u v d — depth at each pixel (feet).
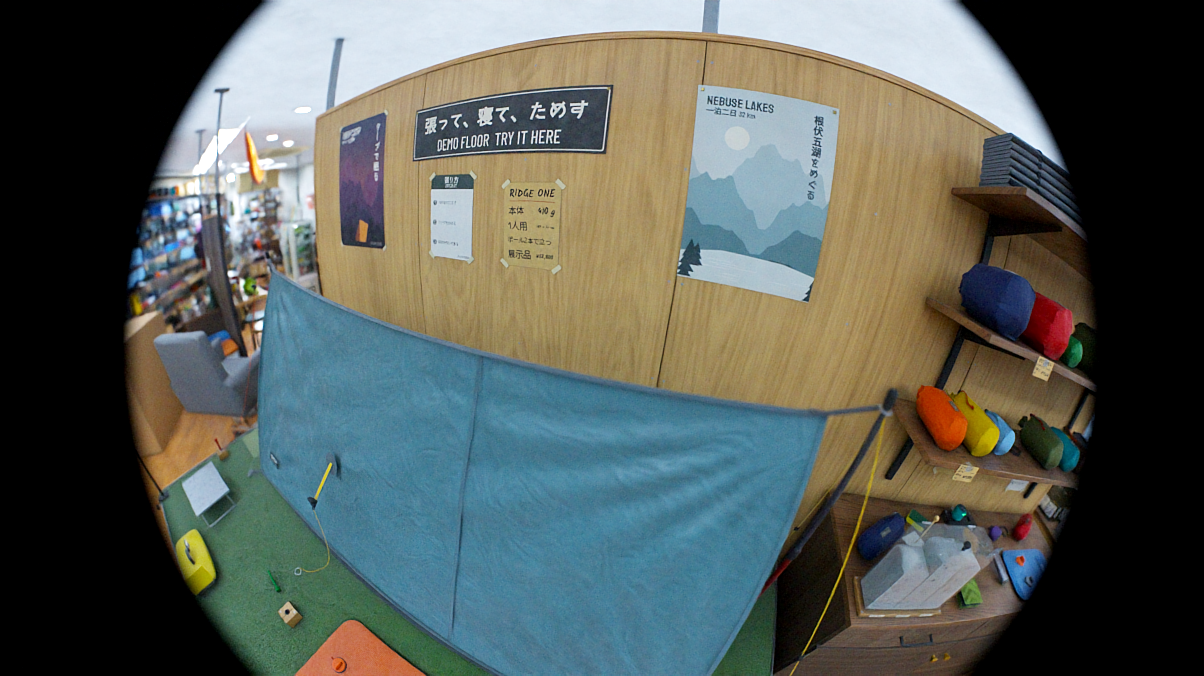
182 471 3.245
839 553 2.364
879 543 2.088
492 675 2.019
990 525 2.150
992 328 1.389
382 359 2.395
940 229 1.902
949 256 1.939
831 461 3.005
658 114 2.416
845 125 1.935
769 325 2.776
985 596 1.382
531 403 1.995
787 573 3.332
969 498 2.462
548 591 1.923
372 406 2.460
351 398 2.527
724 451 1.652
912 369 2.396
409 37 3.803
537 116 2.718
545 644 1.862
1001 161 1.088
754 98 2.109
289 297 2.923
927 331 2.233
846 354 2.606
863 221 2.174
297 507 2.758
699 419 1.705
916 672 1.772
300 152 11.472
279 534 2.511
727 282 2.766
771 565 1.501
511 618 1.960
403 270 3.999
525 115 2.745
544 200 3.022
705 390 3.207
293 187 17.619
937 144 1.646
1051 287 1.438
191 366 2.880
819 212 2.285
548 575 1.921
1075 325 1.220
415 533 2.266
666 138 2.479
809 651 2.020
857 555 2.277
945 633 1.438
